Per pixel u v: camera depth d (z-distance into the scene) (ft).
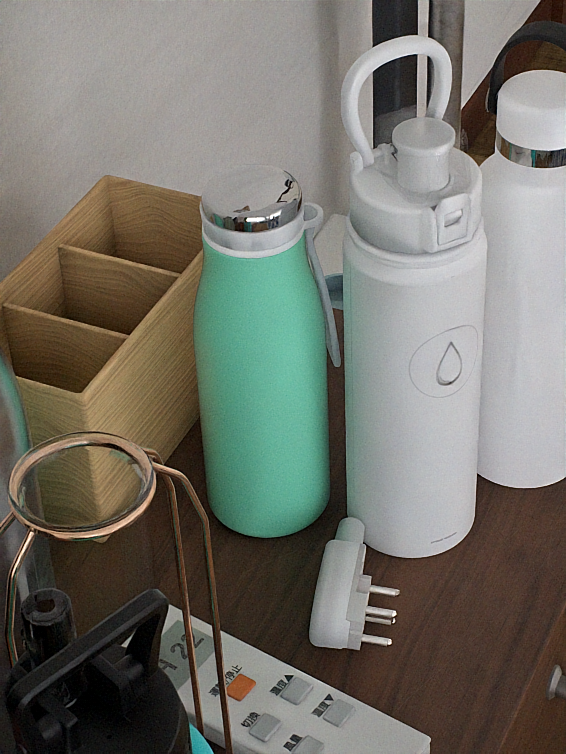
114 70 4.110
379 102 5.209
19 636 2.839
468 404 3.049
